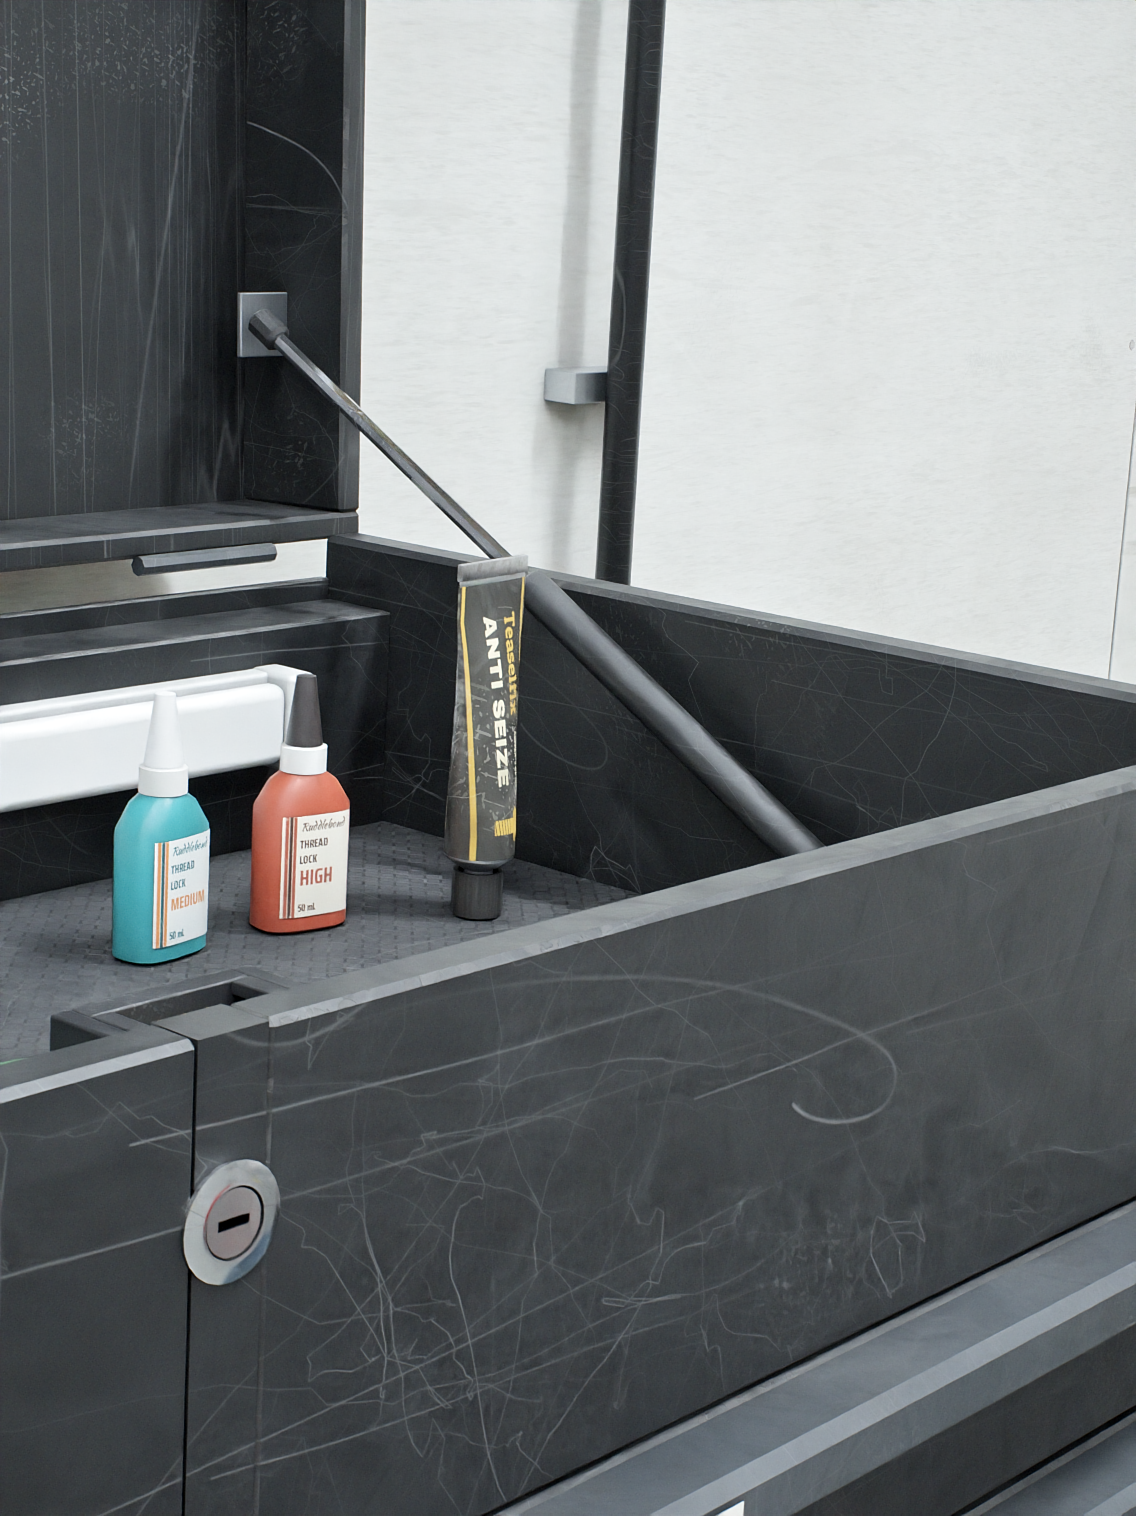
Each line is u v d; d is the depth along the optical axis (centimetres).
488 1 151.1
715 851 119.9
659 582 171.7
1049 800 87.8
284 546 147.3
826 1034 79.8
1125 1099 94.5
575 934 70.6
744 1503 75.8
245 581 145.7
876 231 181.9
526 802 126.8
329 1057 64.3
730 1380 79.4
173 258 132.3
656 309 166.6
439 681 129.4
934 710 111.6
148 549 124.7
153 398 132.7
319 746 113.2
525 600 122.0
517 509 160.6
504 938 69.8
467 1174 68.9
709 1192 76.9
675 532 172.0
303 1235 64.8
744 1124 77.6
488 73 152.2
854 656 113.8
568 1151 71.8
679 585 173.3
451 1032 67.4
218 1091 61.8
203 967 109.0
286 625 126.1
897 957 81.9
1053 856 87.7
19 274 125.7
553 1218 71.8
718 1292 78.1
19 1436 59.2
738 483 175.9
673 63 163.6
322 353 132.8
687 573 173.7
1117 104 201.2
